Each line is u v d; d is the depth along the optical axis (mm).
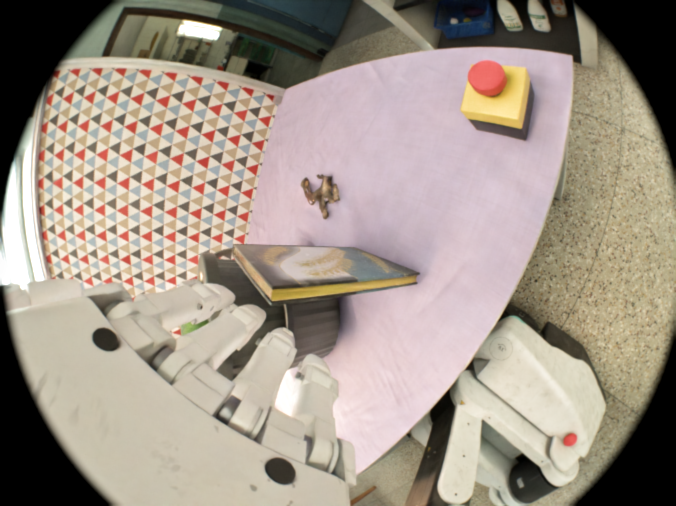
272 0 1120
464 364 248
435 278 289
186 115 564
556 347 461
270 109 725
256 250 266
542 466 255
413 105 305
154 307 51
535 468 270
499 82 141
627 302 364
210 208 766
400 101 323
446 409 495
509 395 431
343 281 219
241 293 316
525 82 139
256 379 56
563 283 585
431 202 293
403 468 1061
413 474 995
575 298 542
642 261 320
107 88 337
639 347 287
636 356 290
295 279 198
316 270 235
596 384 352
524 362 418
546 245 643
